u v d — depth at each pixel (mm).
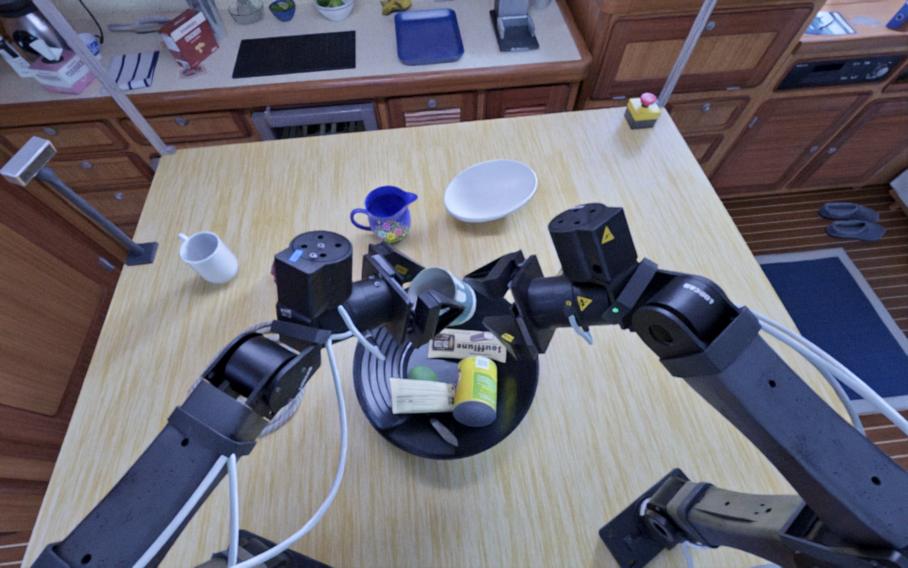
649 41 1343
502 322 550
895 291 1909
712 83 1504
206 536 681
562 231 383
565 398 788
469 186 1032
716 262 940
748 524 427
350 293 424
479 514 692
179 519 302
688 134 1723
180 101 1253
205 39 1335
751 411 317
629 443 745
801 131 1766
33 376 1435
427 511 695
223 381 380
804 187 2117
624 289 383
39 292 1486
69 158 1413
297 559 655
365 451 745
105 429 772
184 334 869
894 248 2031
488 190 1047
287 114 1323
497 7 1393
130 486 316
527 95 1381
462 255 961
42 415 1442
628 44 1344
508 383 770
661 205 1028
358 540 675
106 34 1447
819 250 2027
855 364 1731
